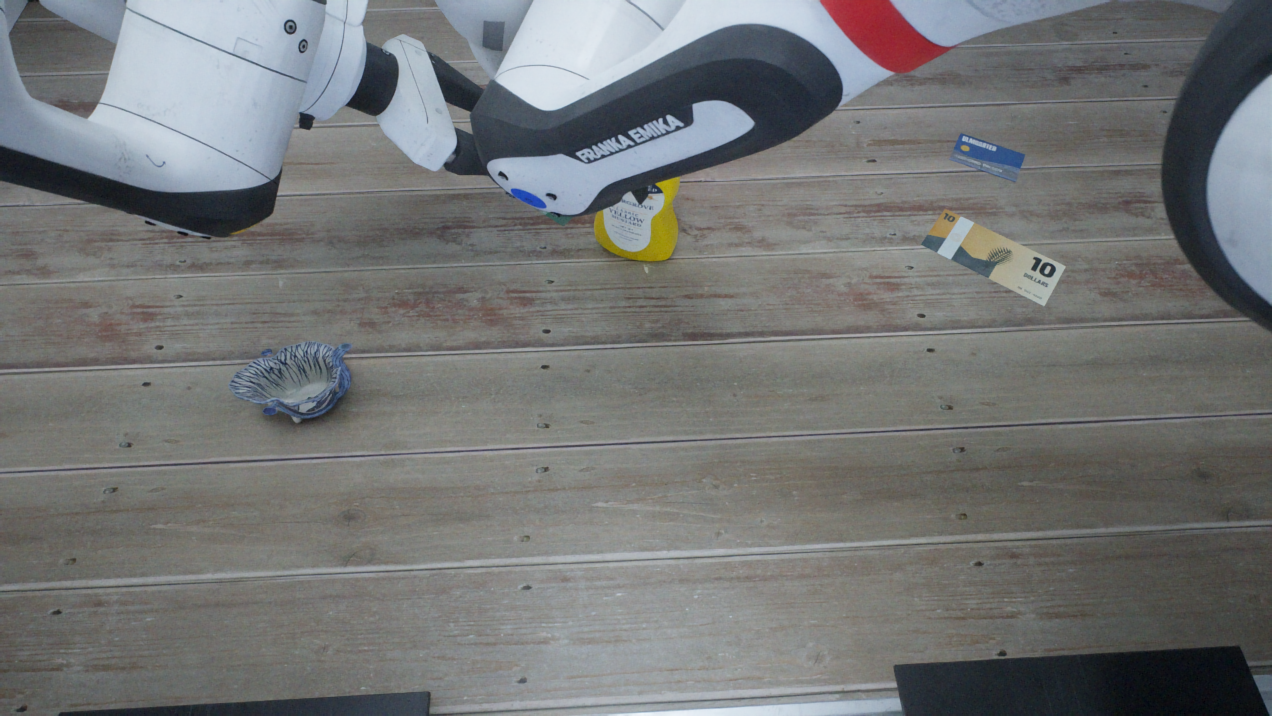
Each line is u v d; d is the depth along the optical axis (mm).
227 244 893
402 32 1098
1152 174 959
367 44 570
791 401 789
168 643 662
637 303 852
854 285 867
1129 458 757
